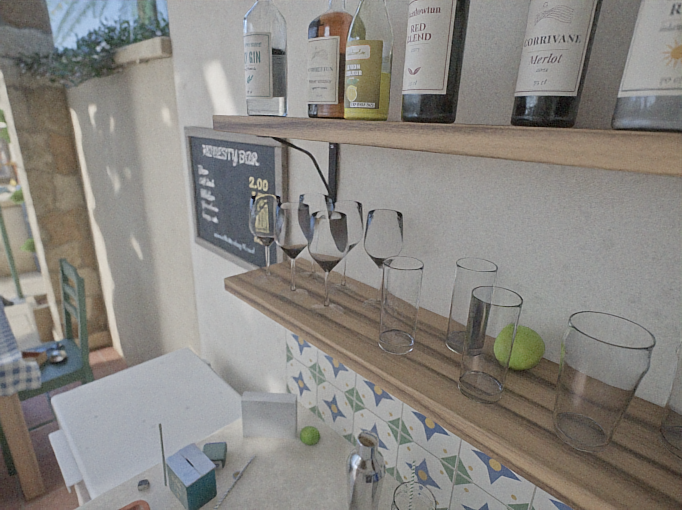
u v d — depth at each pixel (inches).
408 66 20.11
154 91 60.80
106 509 34.76
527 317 26.08
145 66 61.23
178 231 65.76
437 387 22.46
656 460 18.03
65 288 88.74
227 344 61.26
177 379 56.18
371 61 22.88
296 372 47.46
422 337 27.55
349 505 33.68
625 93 14.75
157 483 37.33
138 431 46.88
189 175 56.24
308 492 36.94
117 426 47.51
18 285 147.26
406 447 36.39
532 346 22.98
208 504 35.50
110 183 88.04
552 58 17.66
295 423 42.24
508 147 15.63
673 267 20.06
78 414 49.17
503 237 26.10
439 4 18.41
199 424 48.23
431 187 29.22
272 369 52.59
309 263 40.61
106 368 112.01
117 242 94.22
